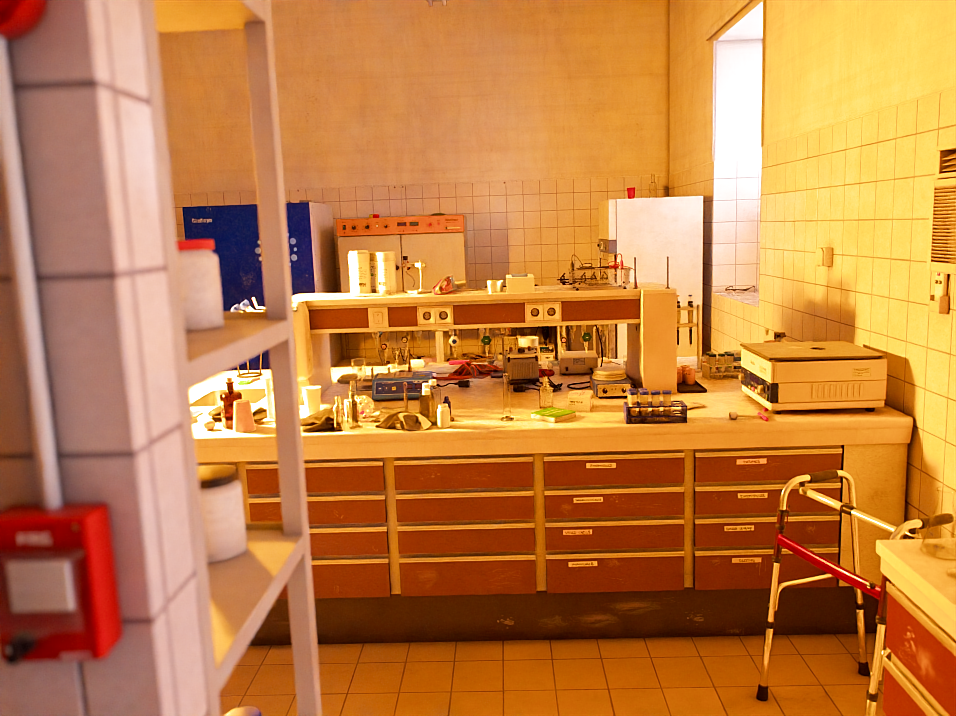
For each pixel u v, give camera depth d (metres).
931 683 1.696
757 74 5.558
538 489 3.090
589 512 3.075
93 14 0.634
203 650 0.823
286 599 3.254
